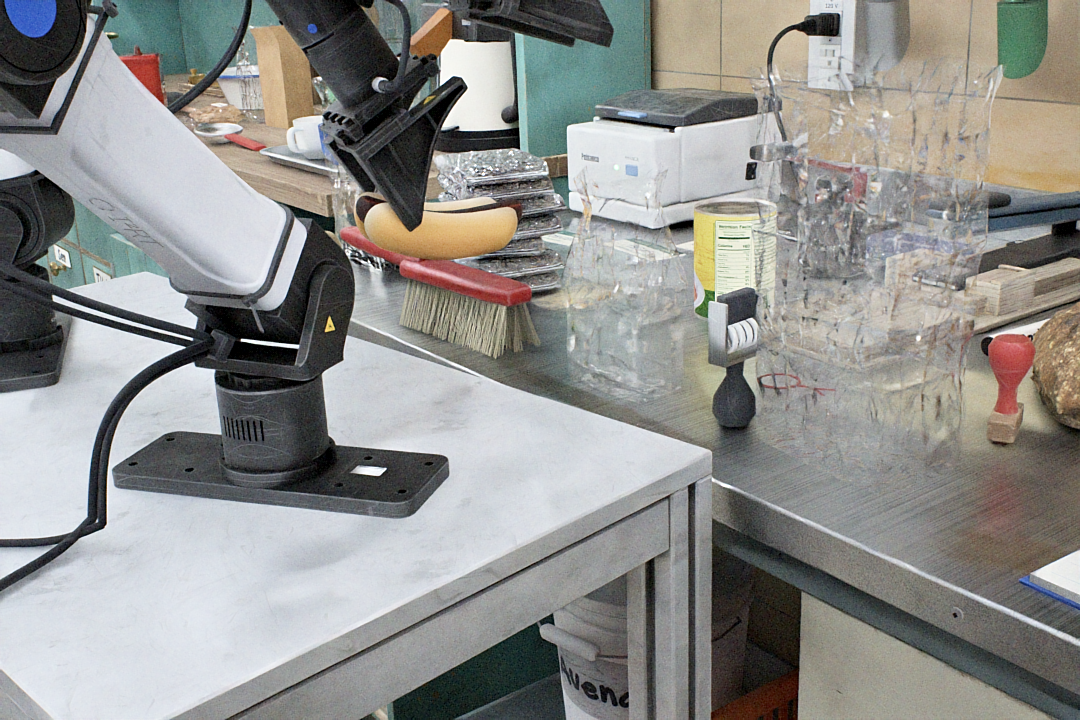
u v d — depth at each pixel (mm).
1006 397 829
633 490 710
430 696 1846
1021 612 629
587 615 1473
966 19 1390
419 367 933
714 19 1710
